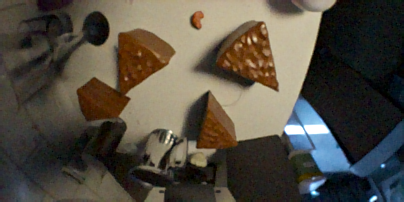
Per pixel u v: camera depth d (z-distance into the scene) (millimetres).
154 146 305
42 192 182
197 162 372
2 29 83
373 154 463
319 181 681
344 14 822
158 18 215
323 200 2315
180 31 229
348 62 1059
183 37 235
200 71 270
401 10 599
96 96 246
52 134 249
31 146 180
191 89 292
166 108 320
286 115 326
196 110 322
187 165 509
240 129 352
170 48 232
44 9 125
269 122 338
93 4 188
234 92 294
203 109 320
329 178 2454
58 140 268
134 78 204
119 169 570
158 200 125
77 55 243
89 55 246
